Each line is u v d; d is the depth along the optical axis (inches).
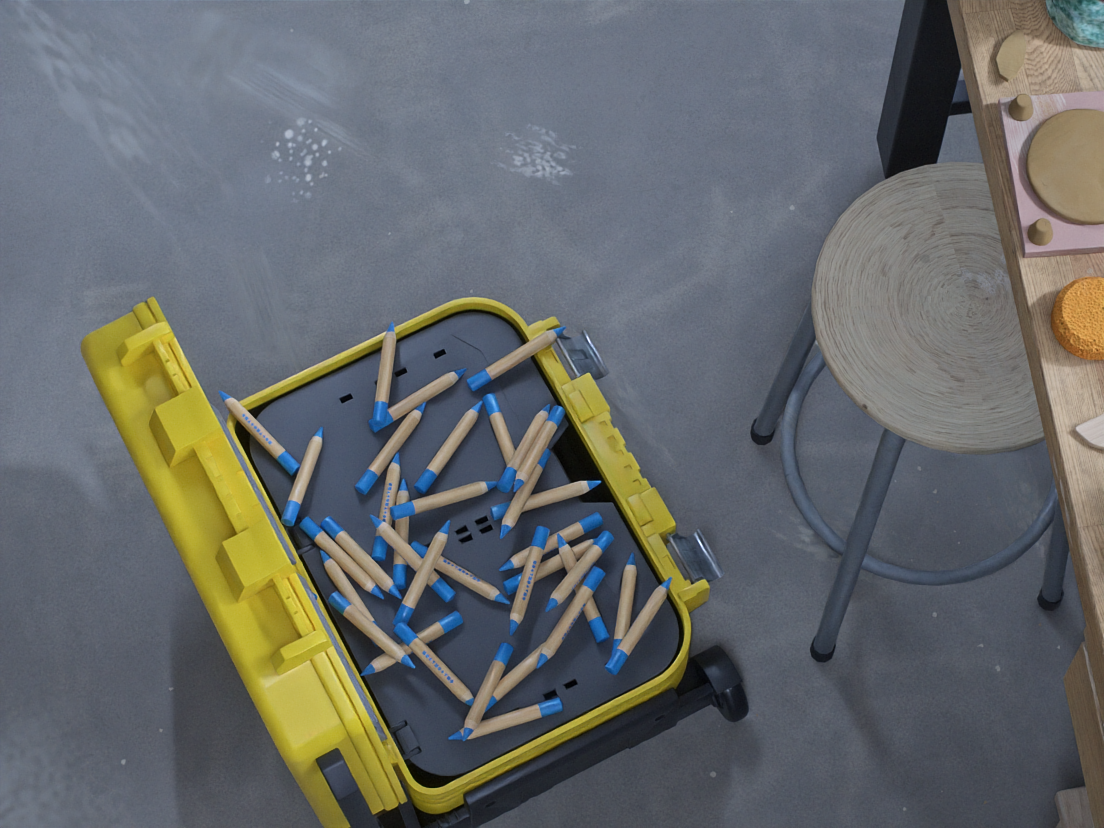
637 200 132.62
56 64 135.27
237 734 122.31
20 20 136.22
